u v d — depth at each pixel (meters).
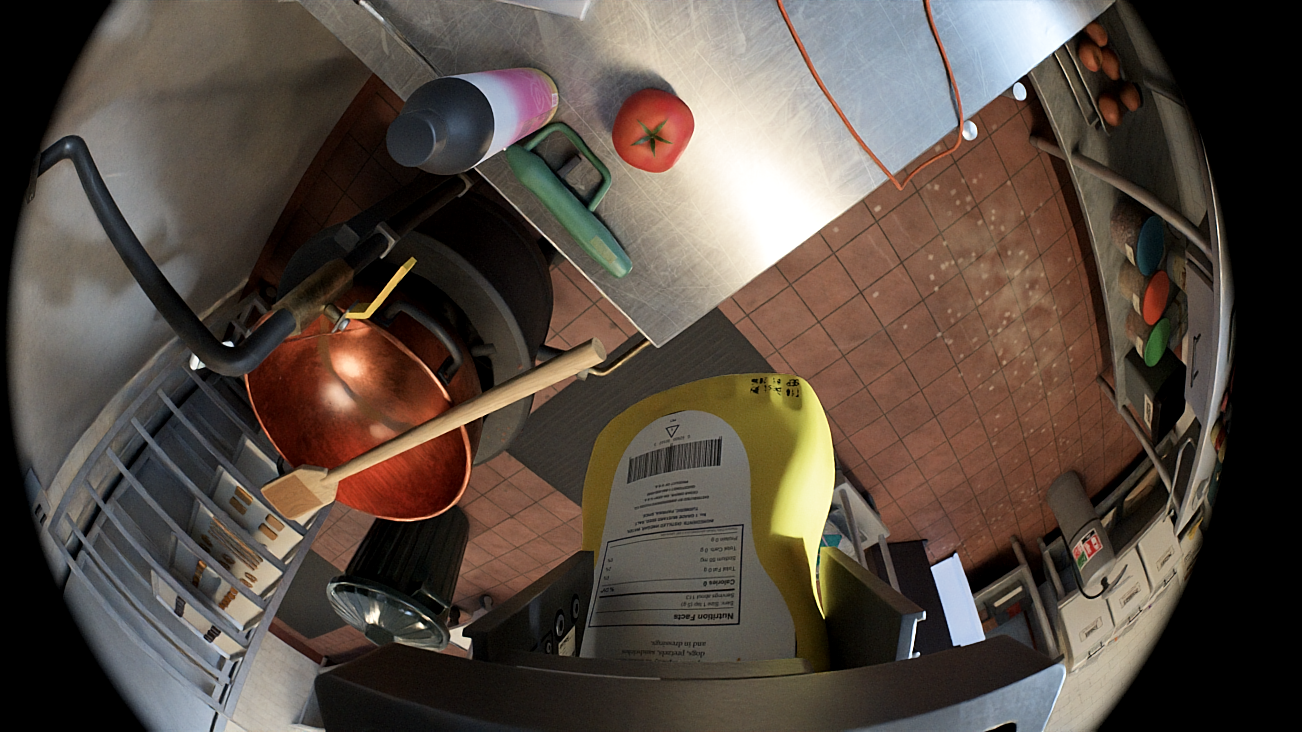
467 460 0.844
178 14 0.313
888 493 1.796
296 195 1.293
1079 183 0.917
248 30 0.497
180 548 0.914
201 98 0.520
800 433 0.162
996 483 1.752
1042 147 1.017
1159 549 1.128
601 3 0.342
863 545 1.667
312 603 2.817
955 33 0.312
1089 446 1.627
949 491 1.781
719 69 0.363
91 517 0.840
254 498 1.142
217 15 0.397
